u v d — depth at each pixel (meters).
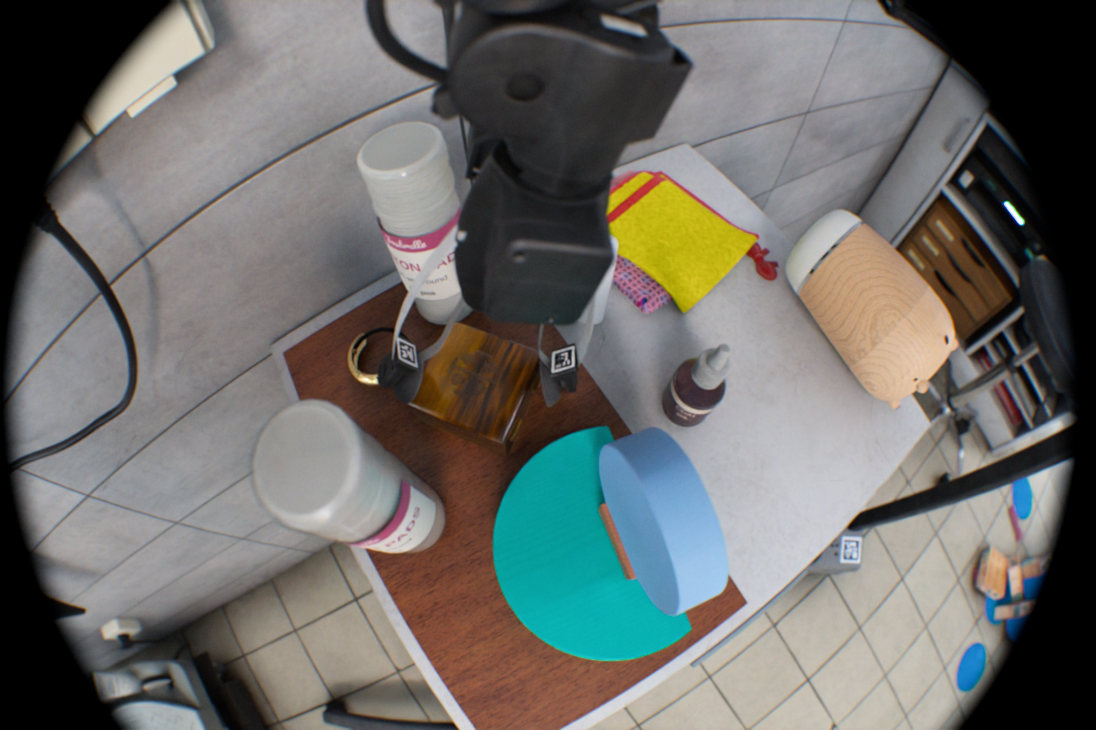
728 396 0.402
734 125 0.549
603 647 0.297
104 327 0.269
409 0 0.228
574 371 0.334
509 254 0.159
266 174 0.283
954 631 0.901
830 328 0.374
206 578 0.797
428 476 0.379
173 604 0.799
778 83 0.503
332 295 0.437
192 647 0.942
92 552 0.458
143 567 0.594
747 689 0.922
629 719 0.912
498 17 0.105
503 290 0.179
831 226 0.346
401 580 0.348
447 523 0.365
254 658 0.950
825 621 0.971
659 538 0.209
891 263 0.319
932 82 0.717
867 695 0.872
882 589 0.987
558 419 0.396
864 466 0.373
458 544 0.359
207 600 0.904
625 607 0.308
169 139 0.205
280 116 0.251
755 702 0.906
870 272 0.325
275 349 0.427
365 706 0.921
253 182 0.281
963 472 1.091
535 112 0.133
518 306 0.190
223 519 0.652
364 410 0.401
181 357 0.361
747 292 0.442
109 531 0.459
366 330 0.430
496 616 0.338
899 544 1.029
